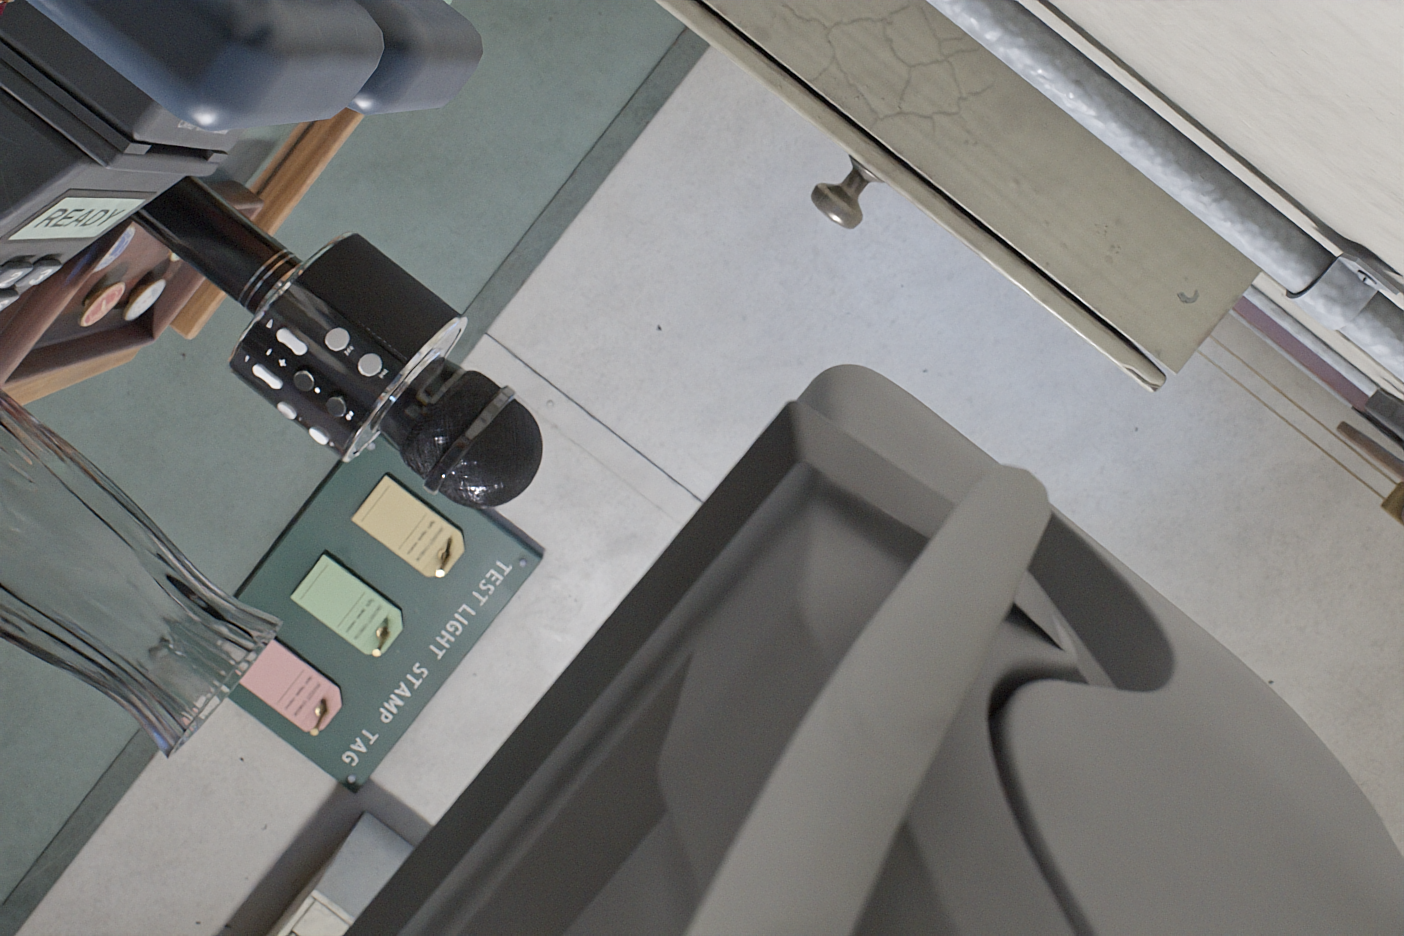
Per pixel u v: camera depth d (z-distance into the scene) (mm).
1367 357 750
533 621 1527
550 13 1478
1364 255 428
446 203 1494
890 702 62
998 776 78
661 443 1510
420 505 1495
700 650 90
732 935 52
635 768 93
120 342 787
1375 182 312
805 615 76
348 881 1436
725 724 75
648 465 1509
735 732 75
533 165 1490
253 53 179
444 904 109
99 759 1545
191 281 823
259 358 584
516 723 1536
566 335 1503
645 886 79
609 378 1506
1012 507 89
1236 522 1509
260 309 580
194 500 1522
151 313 822
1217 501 1507
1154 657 121
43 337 715
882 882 63
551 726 100
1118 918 70
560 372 1506
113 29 178
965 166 552
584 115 1485
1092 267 555
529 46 1481
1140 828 82
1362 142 284
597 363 1505
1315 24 228
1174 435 1502
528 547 1510
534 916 95
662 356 1503
